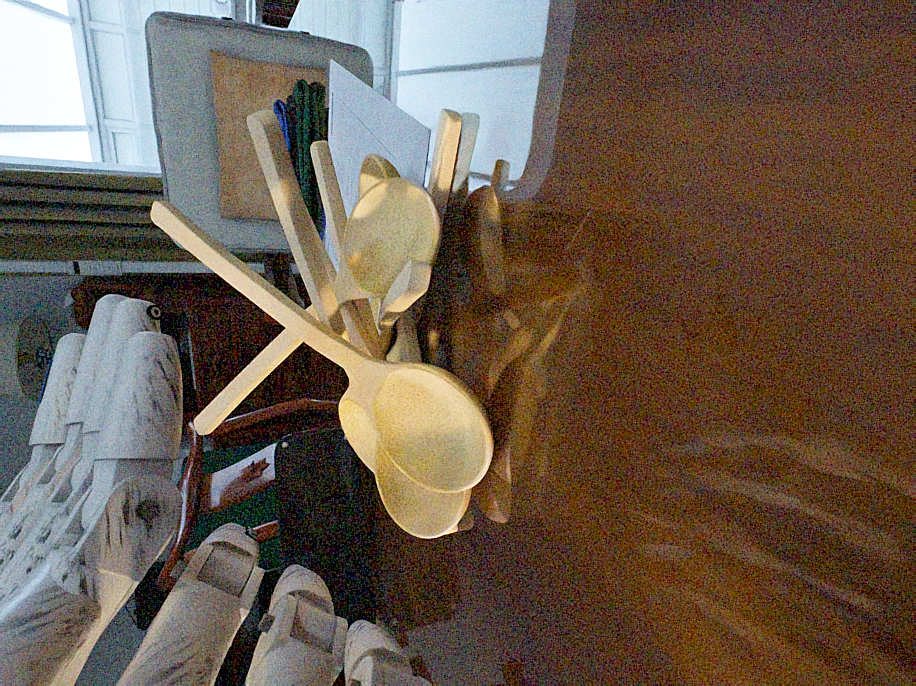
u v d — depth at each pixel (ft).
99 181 6.493
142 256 7.335
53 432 0.406
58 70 15.710
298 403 3.245
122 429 0.280
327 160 0.648
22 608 0.226
